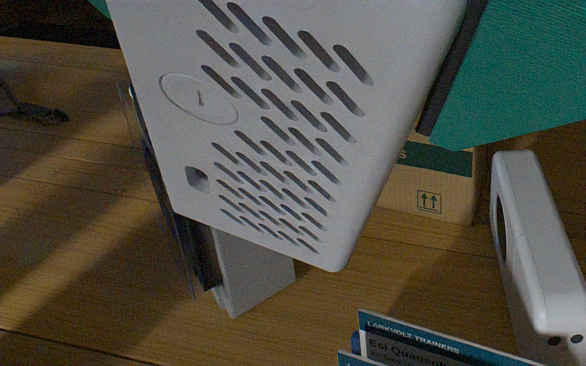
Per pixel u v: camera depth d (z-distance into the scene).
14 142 0.492
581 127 0.521
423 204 0.407
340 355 0.247
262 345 0.319
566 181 0.451
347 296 0.349
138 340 0.321
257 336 0.324
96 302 0.344
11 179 0.447
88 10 2.924
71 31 2.673
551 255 0.292
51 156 0.475
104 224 0.403
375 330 0.268
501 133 0.055
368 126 0.057
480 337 0.324
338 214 0.077
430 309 0.341
